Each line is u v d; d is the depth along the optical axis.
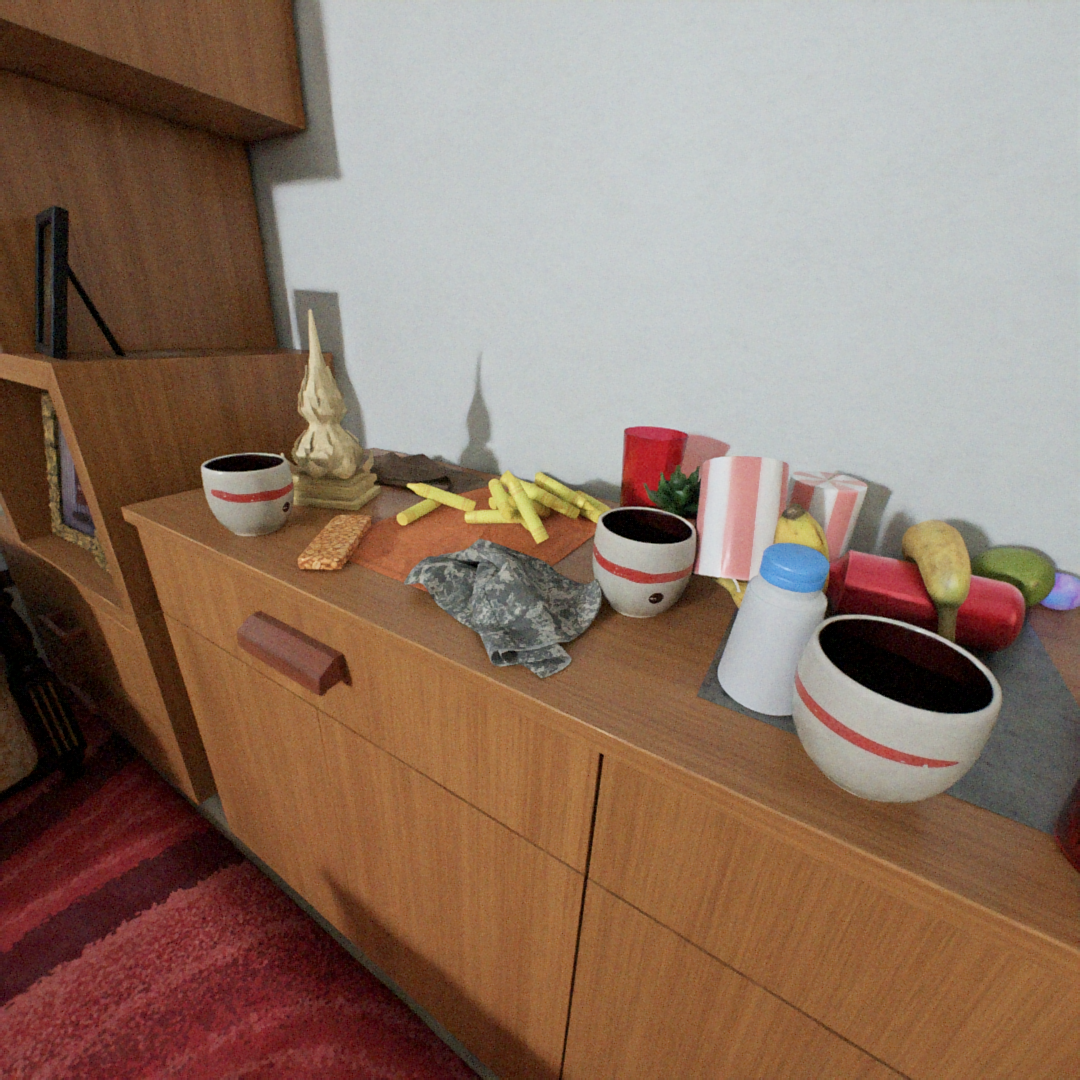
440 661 0.384
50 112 0.695
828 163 0.508
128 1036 0.669
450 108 0.698
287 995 0.716
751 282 0.577
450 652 0.386
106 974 0.730
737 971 0.337
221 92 0.715
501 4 0.621
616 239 0.639
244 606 0.555
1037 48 0.416
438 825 0.484
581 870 0.388
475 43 0.652
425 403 0.900
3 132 0.664
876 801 0.278
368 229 0.841
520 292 0.732
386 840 0.557
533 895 0.436
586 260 0.667
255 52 0.739
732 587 0.452
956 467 0.533
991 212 0.460
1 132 0.662
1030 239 0.453
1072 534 0.502
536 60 0.620
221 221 0.905
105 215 0.769
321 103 0.809
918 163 0.474
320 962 0.753
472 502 0.649
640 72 0.567
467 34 0.654
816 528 0.324
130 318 0.826
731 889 0.314
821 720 0.266
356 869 0.632
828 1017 0.306
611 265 0.652
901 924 0.260
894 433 0.552
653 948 0.373
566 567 0.526
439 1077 0.645
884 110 0.475
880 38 0.461
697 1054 0.387
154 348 0.864
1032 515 0.513
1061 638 0.437
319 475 0.636
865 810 0.272
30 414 0.987
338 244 0.886
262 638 0.502
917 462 0.549
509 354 0.776
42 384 0.666
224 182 0.894
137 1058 0.650
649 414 0.690
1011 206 0.452
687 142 0.565
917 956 0.261
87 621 0.947
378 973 0.748
